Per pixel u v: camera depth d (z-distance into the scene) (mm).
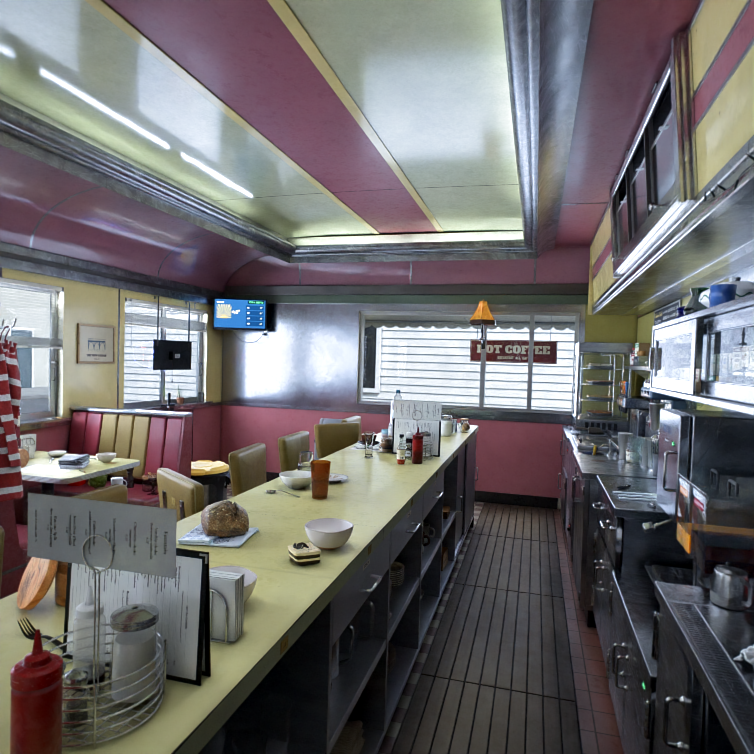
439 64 2659
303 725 1542
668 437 2235
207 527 1764
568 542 4454
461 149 3715
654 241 2670
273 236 5781
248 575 1361
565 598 3739
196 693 979
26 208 4121
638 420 4807
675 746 1355
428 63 2654
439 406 3364
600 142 3087
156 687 921
